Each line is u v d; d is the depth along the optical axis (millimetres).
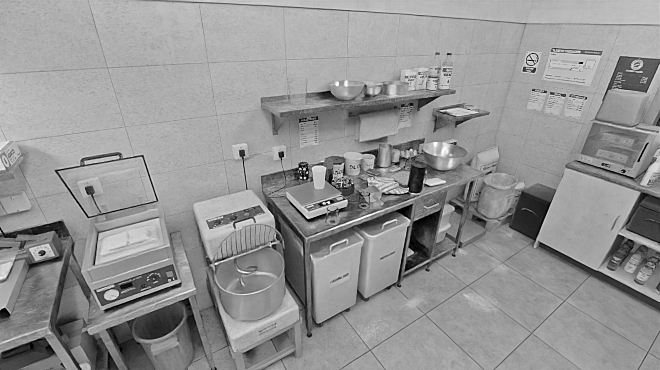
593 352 1892
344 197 1929
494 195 2944
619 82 2434
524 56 3014
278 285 1548
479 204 3107
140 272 1287
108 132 1433
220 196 1889
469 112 2639
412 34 2210
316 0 1717
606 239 2320
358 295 2312
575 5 2555
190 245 1909
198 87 1573
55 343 1104
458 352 1898
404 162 2466
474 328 2057
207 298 2147
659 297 2151
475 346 1935
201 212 1618
